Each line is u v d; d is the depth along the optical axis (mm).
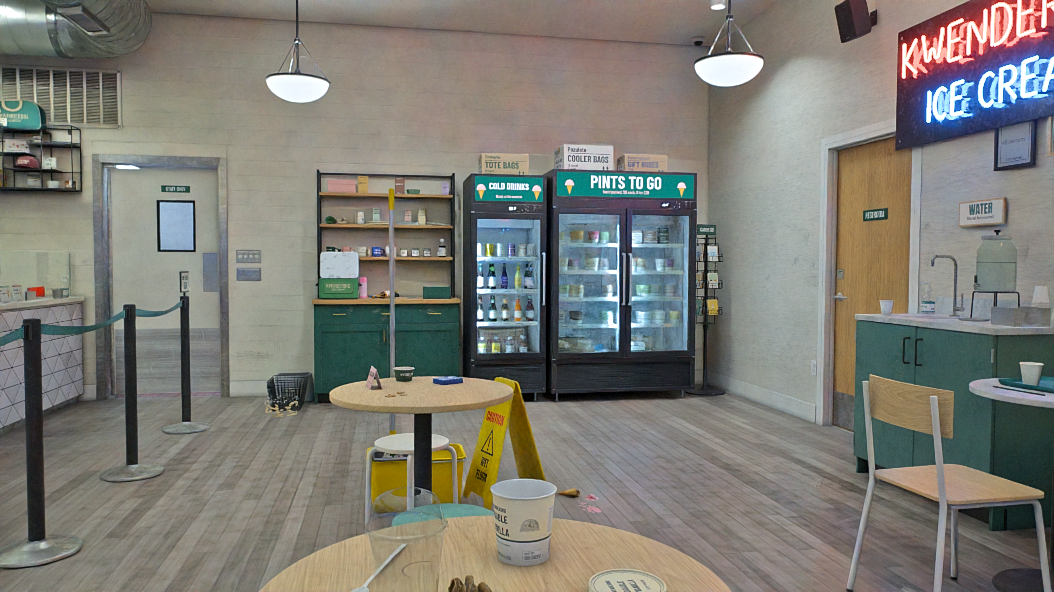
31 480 3060
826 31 5588
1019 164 3862
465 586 939
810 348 5816
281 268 6868
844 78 5373
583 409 6279
